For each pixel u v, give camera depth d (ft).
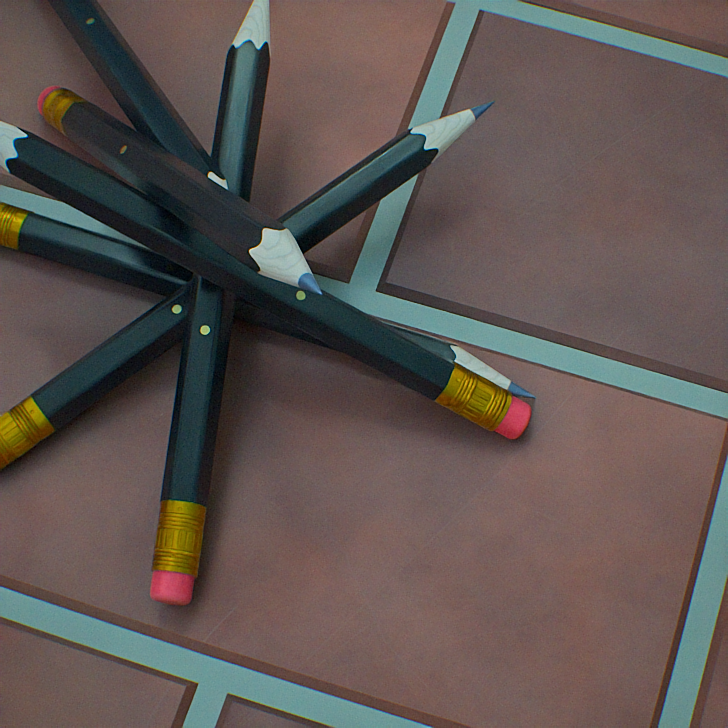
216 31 1.518
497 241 1.419
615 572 1.284
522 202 1.437
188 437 1.258
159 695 1.235
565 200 1.439
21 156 1.224
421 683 1.242
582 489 1.316
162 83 1.491
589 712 1.233
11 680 1.238
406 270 1.405
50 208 1.439
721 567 1.295
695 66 1.518
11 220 1.383
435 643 1.257
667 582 1.281
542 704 1.236
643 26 1.531
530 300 1.393
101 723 1.224
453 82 1.501
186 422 1.261
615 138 1.470
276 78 1.494
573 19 1.541
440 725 1.232
